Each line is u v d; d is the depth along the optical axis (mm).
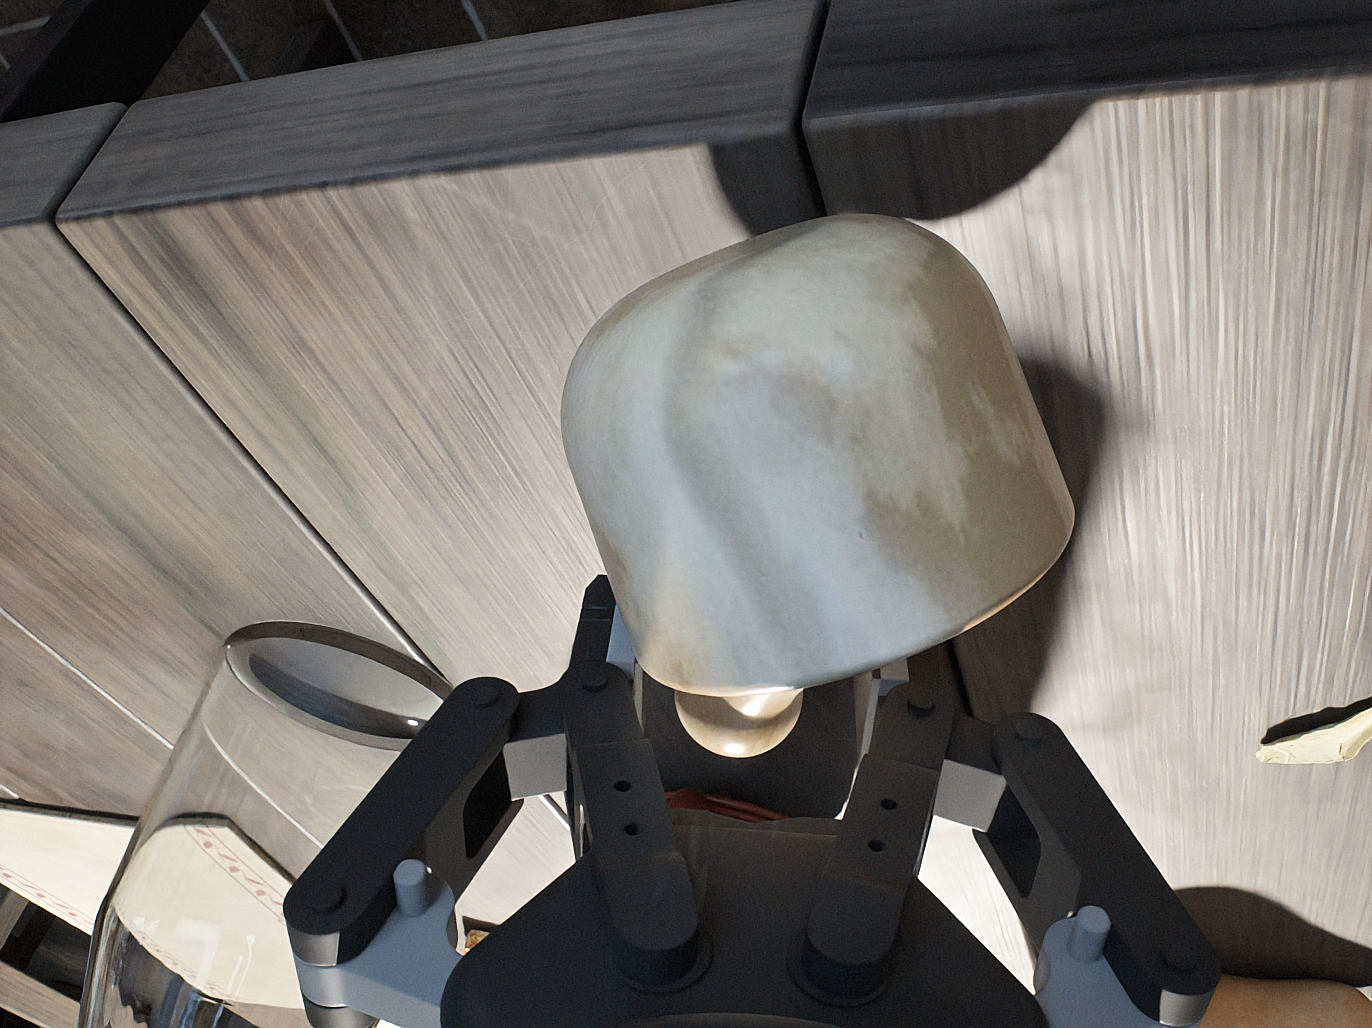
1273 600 319
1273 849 433
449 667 450
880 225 206
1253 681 351
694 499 194
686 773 481
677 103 249
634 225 262
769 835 203
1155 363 263
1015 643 360
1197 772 399
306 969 188
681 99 249
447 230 275
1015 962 579
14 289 324
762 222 254
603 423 201
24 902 1464
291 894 188
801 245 200
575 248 271
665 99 251
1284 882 452
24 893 900
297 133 286
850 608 193
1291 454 276
